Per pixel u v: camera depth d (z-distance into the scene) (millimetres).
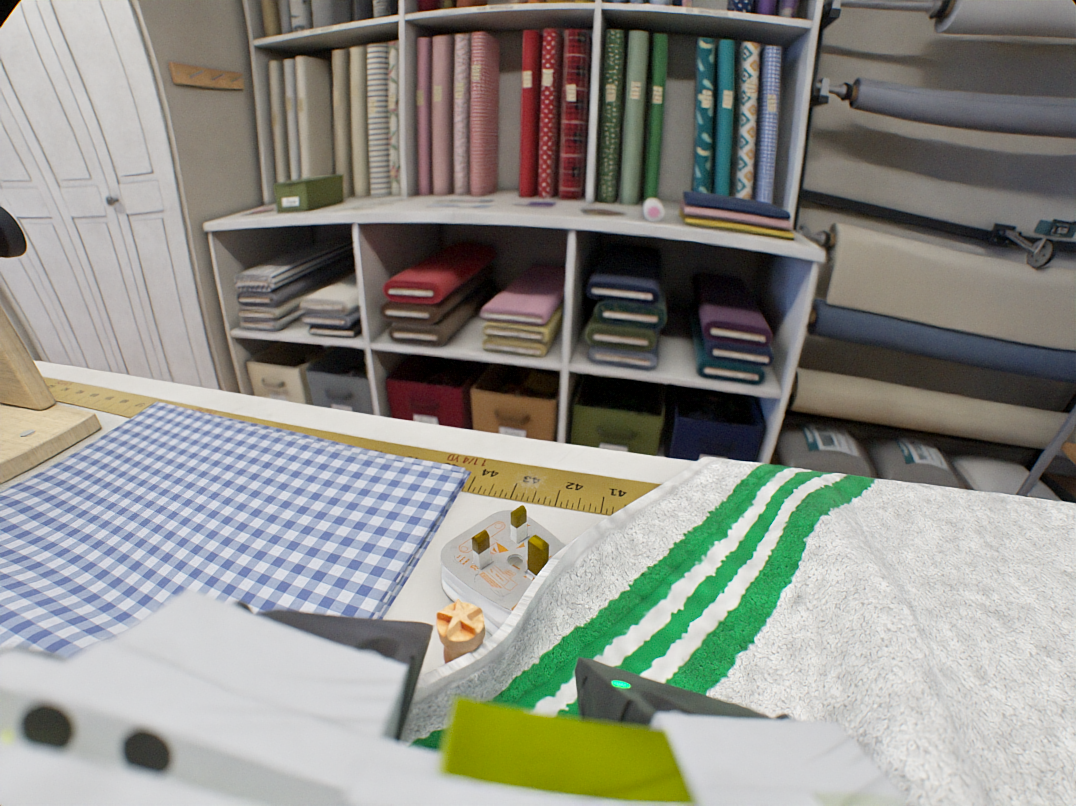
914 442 1732
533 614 173
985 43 1200
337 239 1964
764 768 65
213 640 62
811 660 176
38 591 175
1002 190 1375
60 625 158
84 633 157
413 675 95
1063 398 1659
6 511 220
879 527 250
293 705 56
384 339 1543
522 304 1443
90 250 1539
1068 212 1356
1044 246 1220
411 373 1805
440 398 1600
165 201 1325
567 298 1315
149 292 1580
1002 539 235
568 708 166
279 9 1349
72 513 228
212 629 64
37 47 1184
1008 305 1309
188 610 66
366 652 80
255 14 1345
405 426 338
